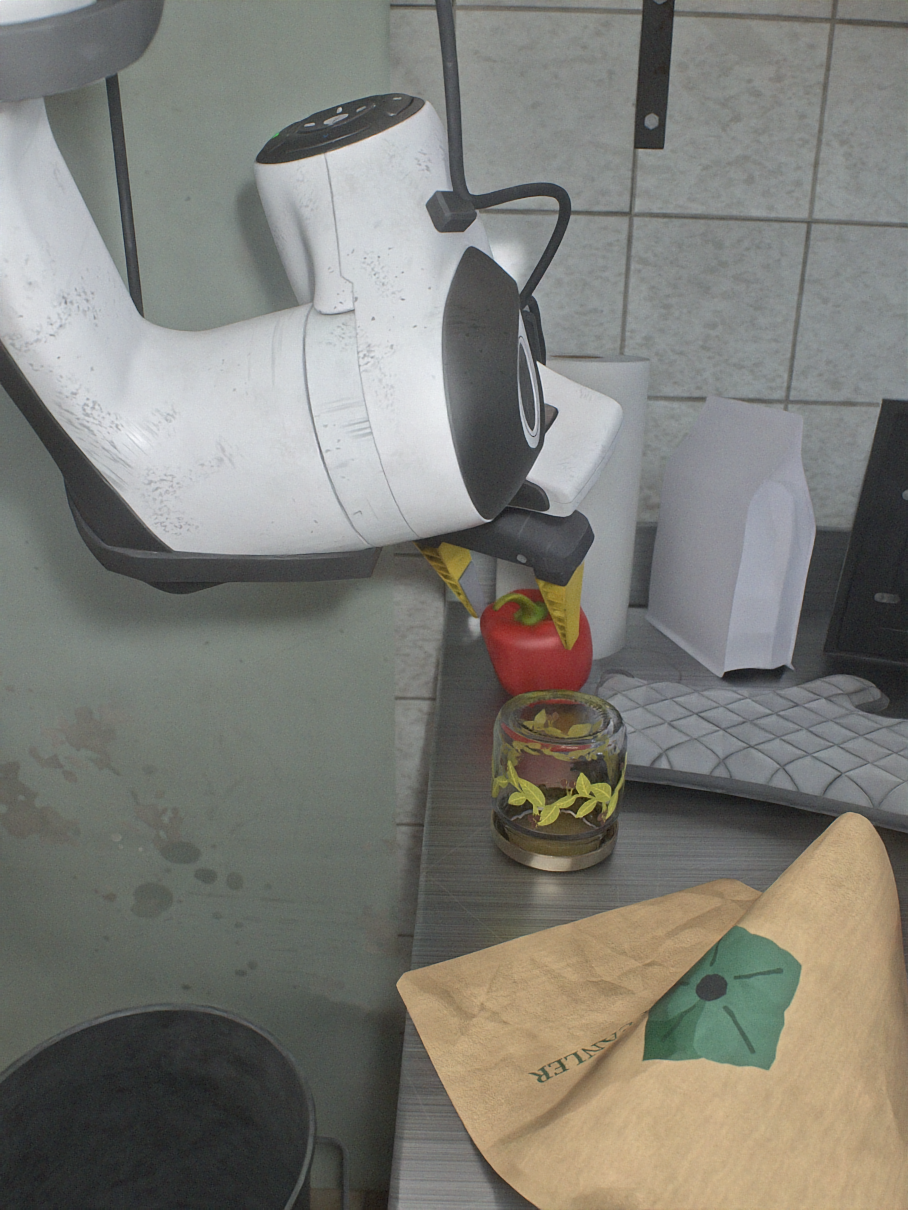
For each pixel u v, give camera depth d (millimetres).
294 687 859
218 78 671
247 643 843
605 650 683
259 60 666
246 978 993
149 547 311
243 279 725
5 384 265
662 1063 268
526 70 661
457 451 283
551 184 339
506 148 681
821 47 650
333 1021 1013
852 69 655
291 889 946
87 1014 1019
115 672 857
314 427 286
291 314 301
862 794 457
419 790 891
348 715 869
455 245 316
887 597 641
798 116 668
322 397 282
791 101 664
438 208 300
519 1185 259
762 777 476
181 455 293
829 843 312
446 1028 330
